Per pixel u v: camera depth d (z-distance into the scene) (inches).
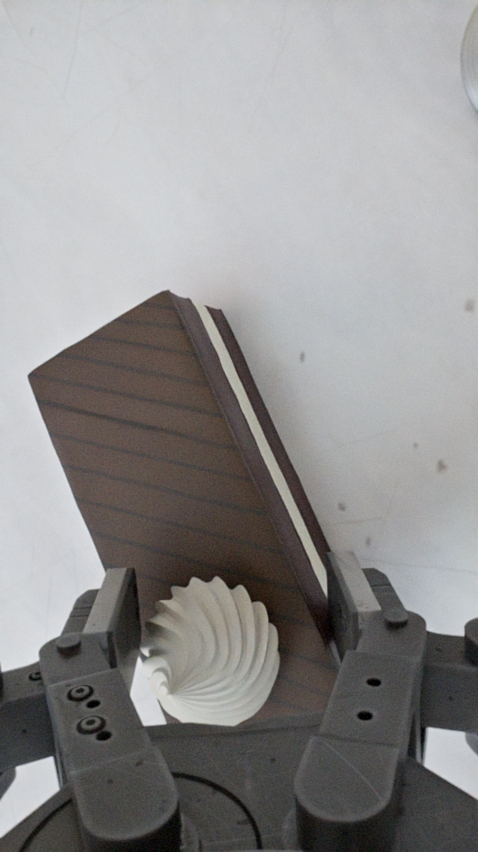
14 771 5.48
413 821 3.62
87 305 9.71
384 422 8.30
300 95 8.61
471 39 7.52
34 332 10.02
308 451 8.63
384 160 8.27
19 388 10.12
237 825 3.68
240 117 8.89
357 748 3.70
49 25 9.87
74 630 6.24
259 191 8.81
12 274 10.14
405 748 4.00
